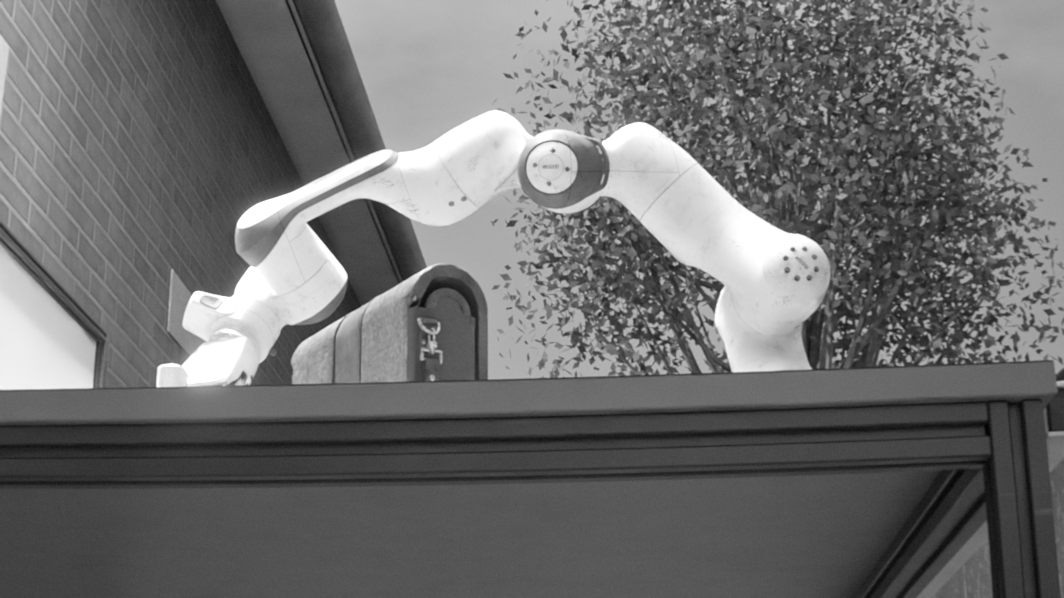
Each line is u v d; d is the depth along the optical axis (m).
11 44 3.694
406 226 7.491
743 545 1.760
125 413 1.316
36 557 1.886
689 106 13.877
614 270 12.508
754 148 13.211
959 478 1.407
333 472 1.287
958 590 6.442
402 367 1.633
